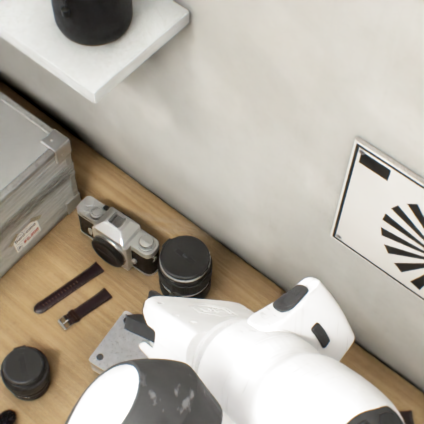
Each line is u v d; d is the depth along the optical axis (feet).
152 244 4.415
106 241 4.459
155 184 4.804
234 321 2.401
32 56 3.382
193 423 1.804
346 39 2.998
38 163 4.249
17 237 4.457
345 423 1.833
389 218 3.500
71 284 4.560
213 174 4.283
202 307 2.620
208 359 2.275
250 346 2.189
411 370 4.279
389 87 3.016
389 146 3.231
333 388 1.921
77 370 4.340
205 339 2.377
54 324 4.459
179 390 1.830
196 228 4.754
